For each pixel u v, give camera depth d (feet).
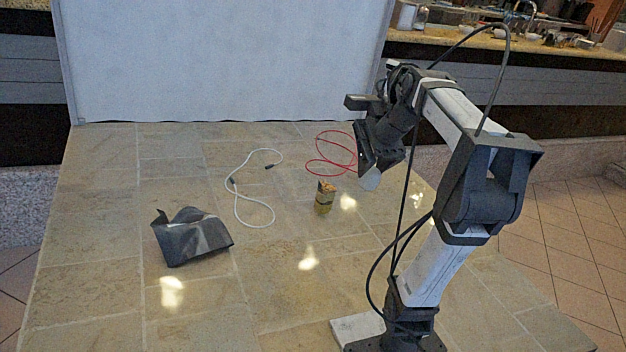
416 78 2.139
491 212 1.634
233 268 2.830
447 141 1.846
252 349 2.318
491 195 1.626
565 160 10.735
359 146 2.750
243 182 3.784
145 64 4.147
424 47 6.853
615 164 11.804
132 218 3.092
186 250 2.759
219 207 3.396
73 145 3.822
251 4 4.225
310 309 2.638
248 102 4.818
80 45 3.838
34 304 2.323
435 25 9.254
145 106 4.386
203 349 2.265
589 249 8.506
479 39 7.426
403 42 6.626
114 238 2.879
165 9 3.958
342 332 2.475
